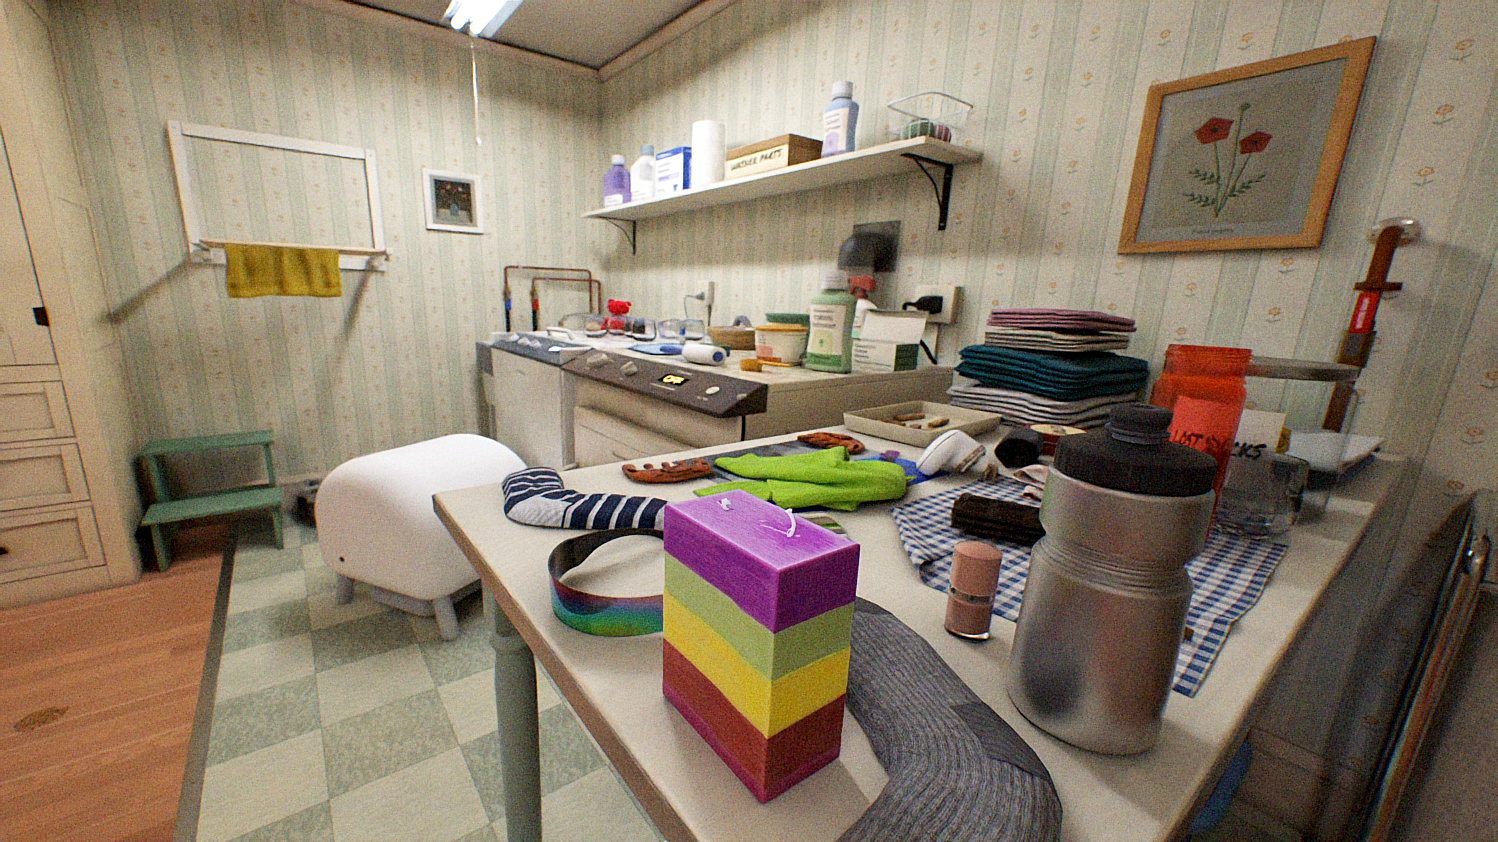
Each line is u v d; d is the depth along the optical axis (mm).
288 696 1369
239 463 2347
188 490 2264
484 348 2574
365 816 1065
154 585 1852
